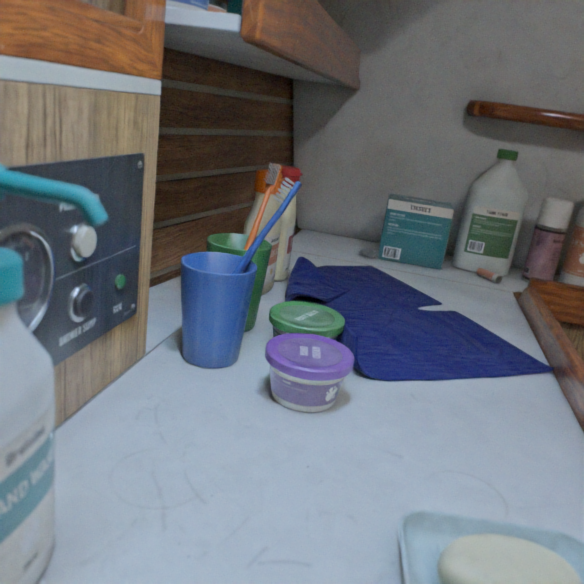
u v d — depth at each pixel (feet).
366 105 3.532
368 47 3.436
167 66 2.402
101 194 1.281
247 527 1.096
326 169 3.698
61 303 1.209
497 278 3.129
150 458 1.258
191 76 2.574
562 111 3.152
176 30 1.596
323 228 3.812
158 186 2.425
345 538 1.103
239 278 1.613
